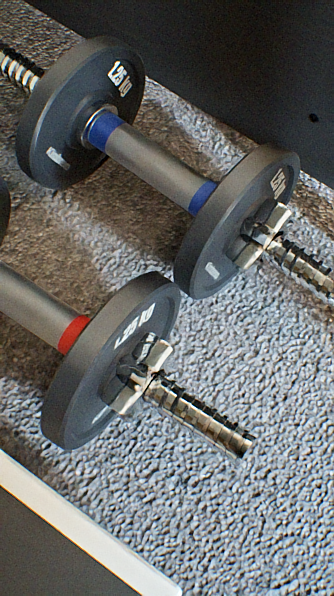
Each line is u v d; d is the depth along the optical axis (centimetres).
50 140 55.5
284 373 55.2
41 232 60.1
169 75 66.0
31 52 69.2
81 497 50.3
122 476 51.1
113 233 60.3
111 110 57.7
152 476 51.2
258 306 57.7
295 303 58.0
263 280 58.8
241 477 51.4
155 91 67.6
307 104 57.5
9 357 54.9
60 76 52.3
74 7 67.6
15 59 59.5
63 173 59.9
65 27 70.9
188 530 49.6
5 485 45.6
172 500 50.5
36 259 58.9
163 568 48.4
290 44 54.0
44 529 44.4
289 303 58.0
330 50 52.0
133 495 50.6
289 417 53.6
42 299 49.2
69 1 67.4
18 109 66.0
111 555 44.0
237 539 49.5
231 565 48.7
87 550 44.1
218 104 64.6
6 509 44.8
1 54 59.8
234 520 50.1
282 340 56.5
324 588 48.3
